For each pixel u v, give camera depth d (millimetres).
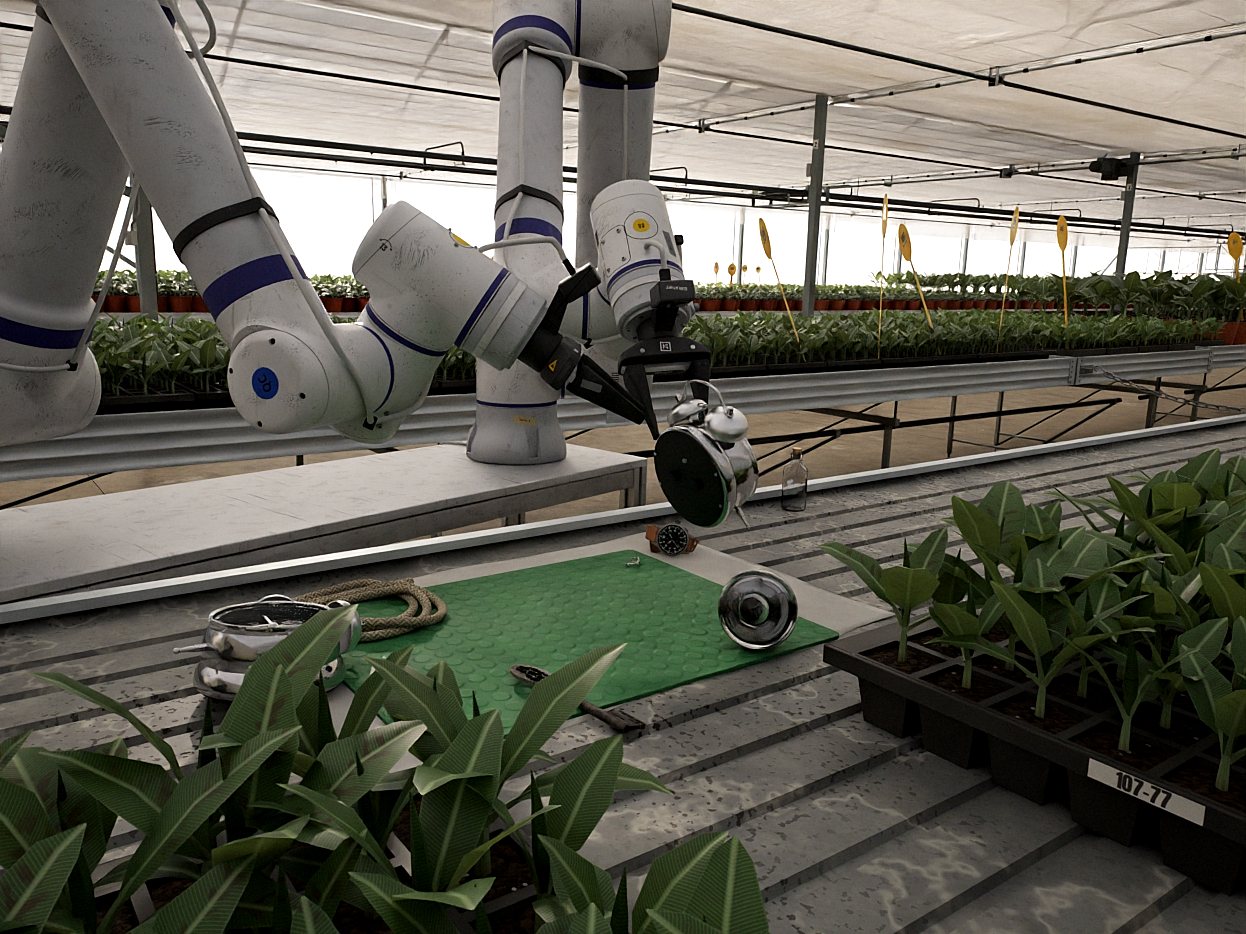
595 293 1275
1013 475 1865
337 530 1380
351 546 1405
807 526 1443
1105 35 6272
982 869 612
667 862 412
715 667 904
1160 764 630
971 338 4231
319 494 1537
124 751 483
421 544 1212
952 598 814
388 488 1591
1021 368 4313
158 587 1030
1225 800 594
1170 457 2102
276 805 428
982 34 6282
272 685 461
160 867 421
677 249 1206
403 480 1654
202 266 896
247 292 889
